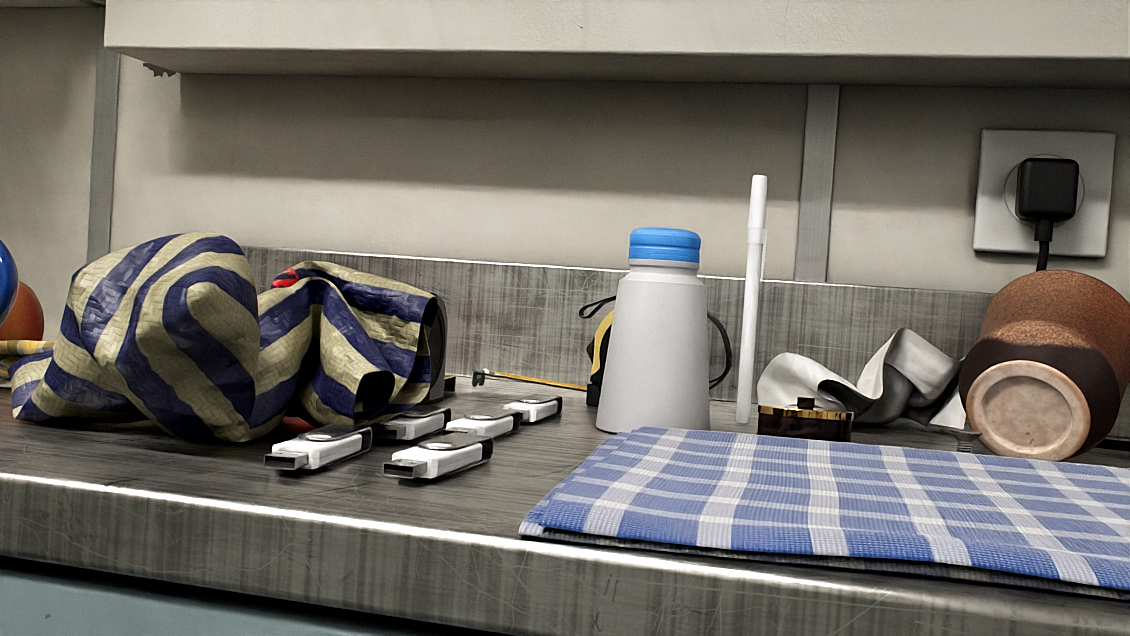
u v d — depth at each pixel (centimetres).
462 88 82.9
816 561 30.6
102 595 36.0
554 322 79.9
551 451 48.7
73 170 92.1
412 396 50.0
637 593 30.8
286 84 86.8
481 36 72.6
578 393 75.4
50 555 35.9
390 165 84.5
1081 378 51.9
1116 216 71.3
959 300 72.6
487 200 82.5
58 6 91.6
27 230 93.3
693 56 69.4
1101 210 70.6
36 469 37.1
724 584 30.2
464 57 74.6
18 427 45.4
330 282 49.7
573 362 79.5
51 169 92.6
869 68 69.5
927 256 74.4
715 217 78.1
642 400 54.8
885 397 66.5
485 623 32.0
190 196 89.2
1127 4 62.5
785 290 75.5
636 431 51.7
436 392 64.2
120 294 41.7
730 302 76.5
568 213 80.9
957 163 73.8
